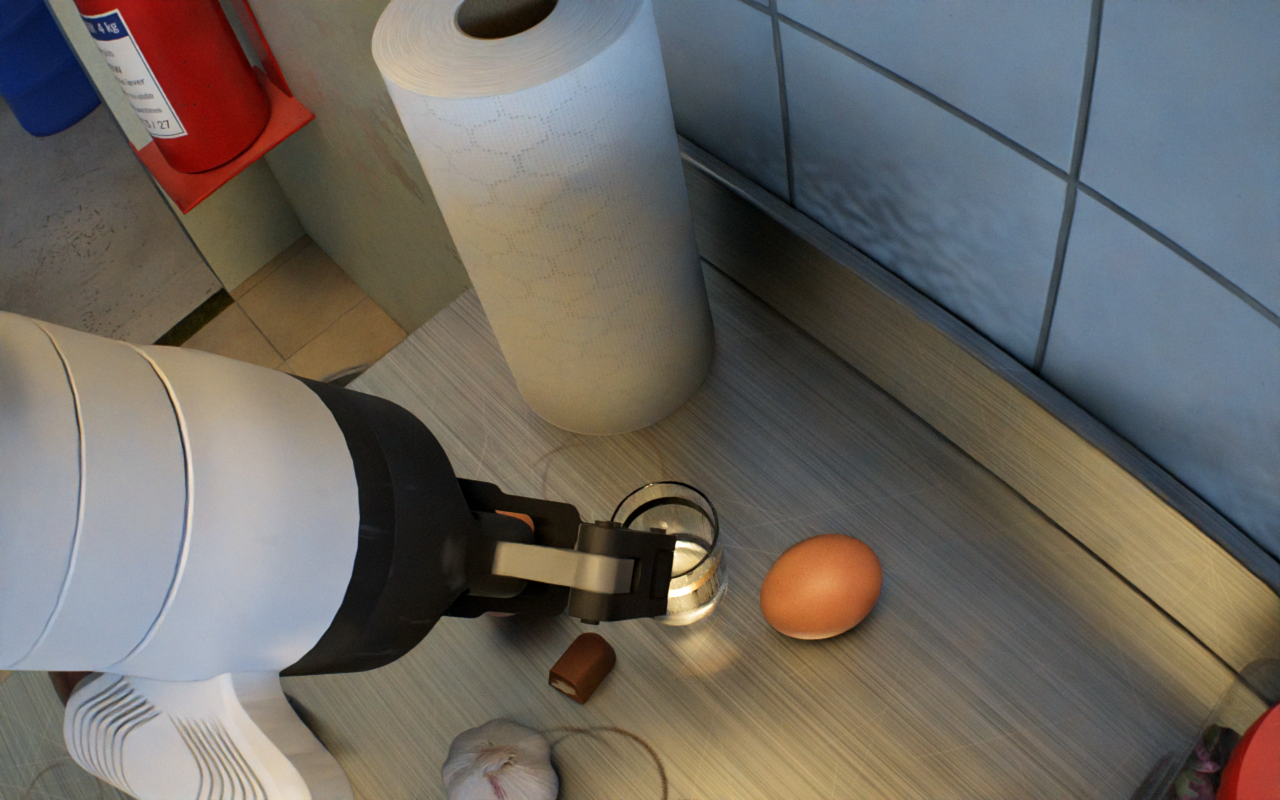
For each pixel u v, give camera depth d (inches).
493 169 16.37
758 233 21.76
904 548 20.07
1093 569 19.09
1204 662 17.63
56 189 87.63
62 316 77.97
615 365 20.62
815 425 21.84
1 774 20.36
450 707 19.88
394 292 64.05
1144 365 15.79
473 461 22.78
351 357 69.89
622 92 16.02
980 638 18.83
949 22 14.37
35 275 81.59
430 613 10.67
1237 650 16.90
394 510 9.89
